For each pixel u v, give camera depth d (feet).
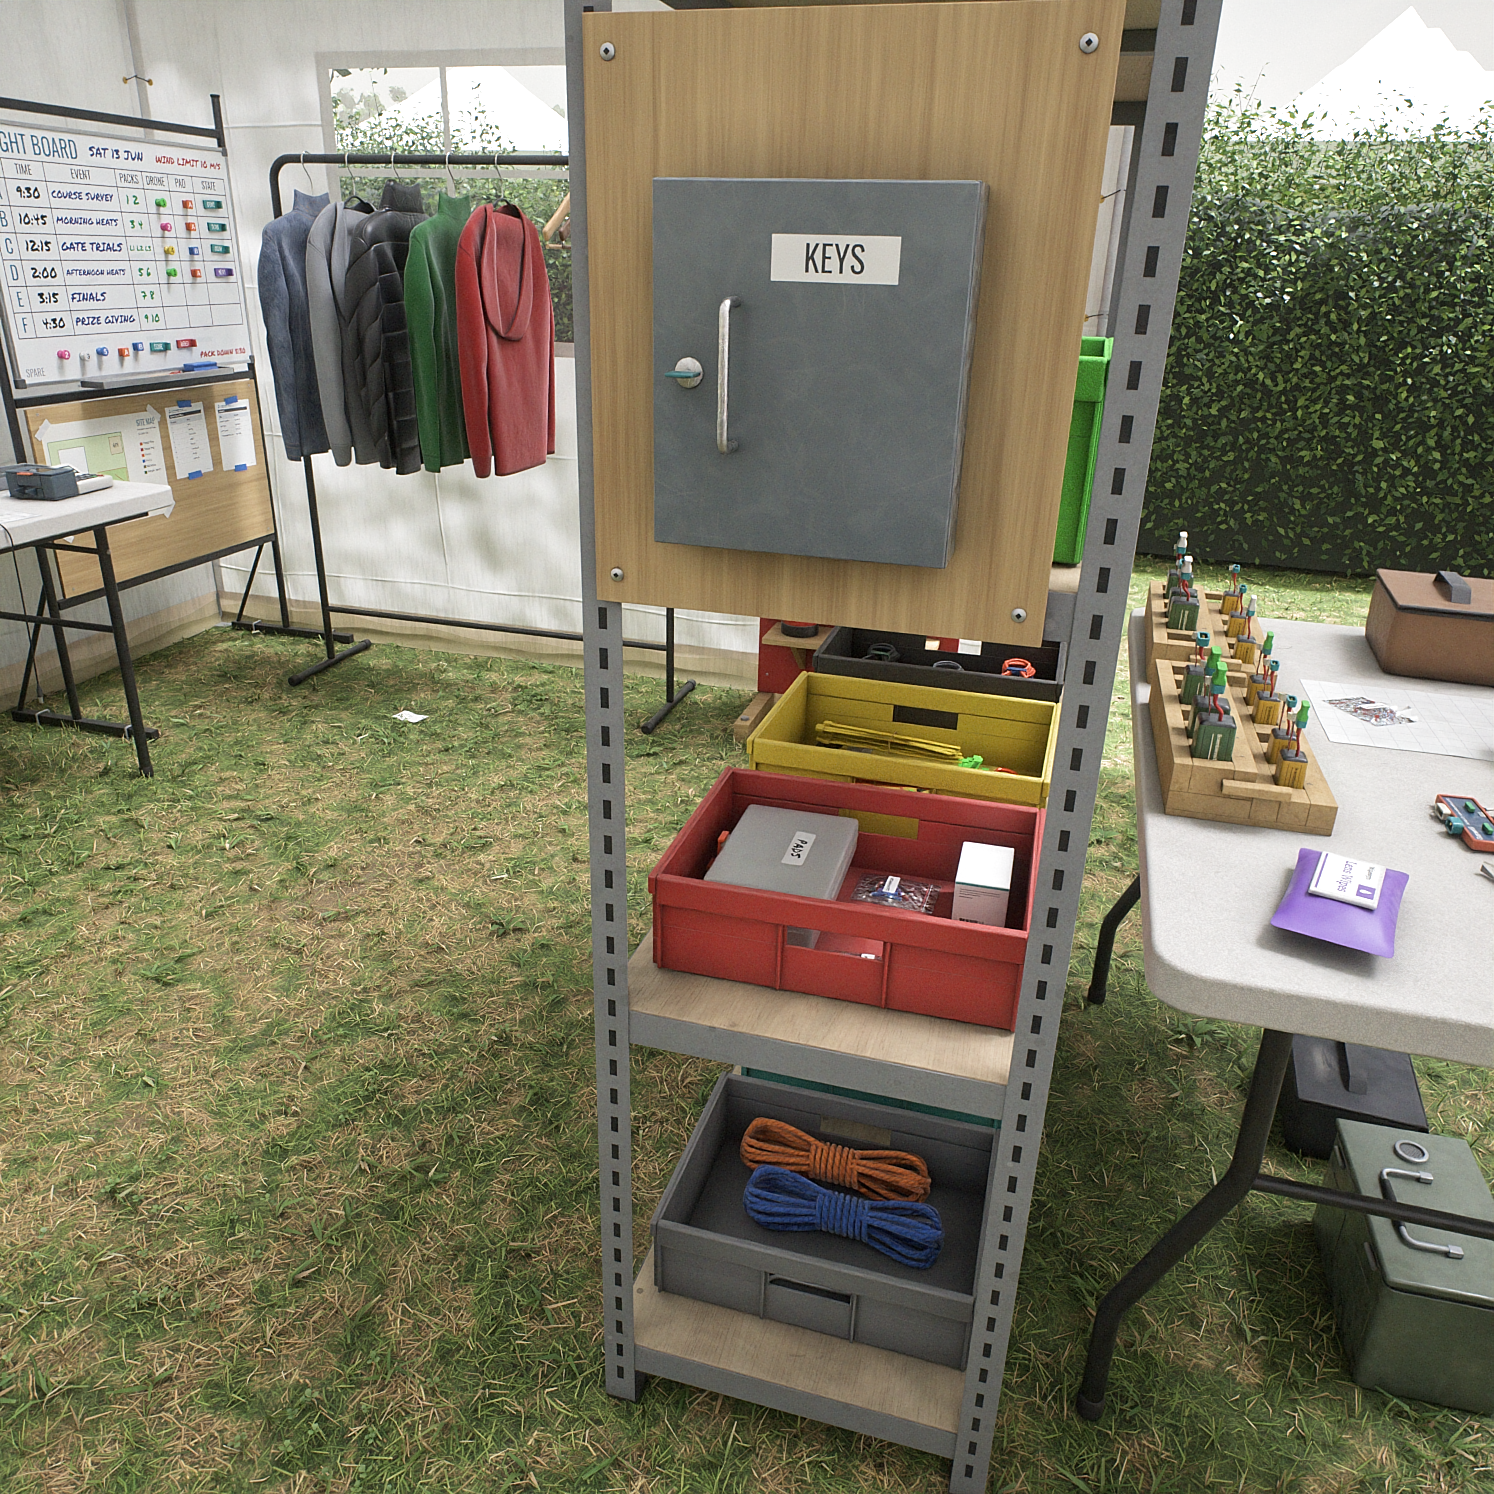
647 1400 4.673
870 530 2.819
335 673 12.494
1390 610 5.773
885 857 4.761
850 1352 4.525
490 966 7.470
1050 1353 4.916
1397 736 4.988
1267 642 4.841
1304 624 6.547
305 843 8.936
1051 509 2.875
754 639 12.227
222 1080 6.388
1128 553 2.904
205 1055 6.580
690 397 2.821
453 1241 5.395
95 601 12.222
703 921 4.005
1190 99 2.516
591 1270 5.262
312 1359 4.805
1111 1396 4.743
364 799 9.672
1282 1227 5.605
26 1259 5.237
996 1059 3.719
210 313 11.701
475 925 7.917
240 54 11.441
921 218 2.531
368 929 7.836
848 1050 3.741
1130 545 2.895
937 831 4.655
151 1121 6.077
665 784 10.100
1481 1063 3.139
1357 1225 4.991
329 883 8.387
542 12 10.514
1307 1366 4.897
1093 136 2.555
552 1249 5.367
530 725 11.272
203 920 7.887
